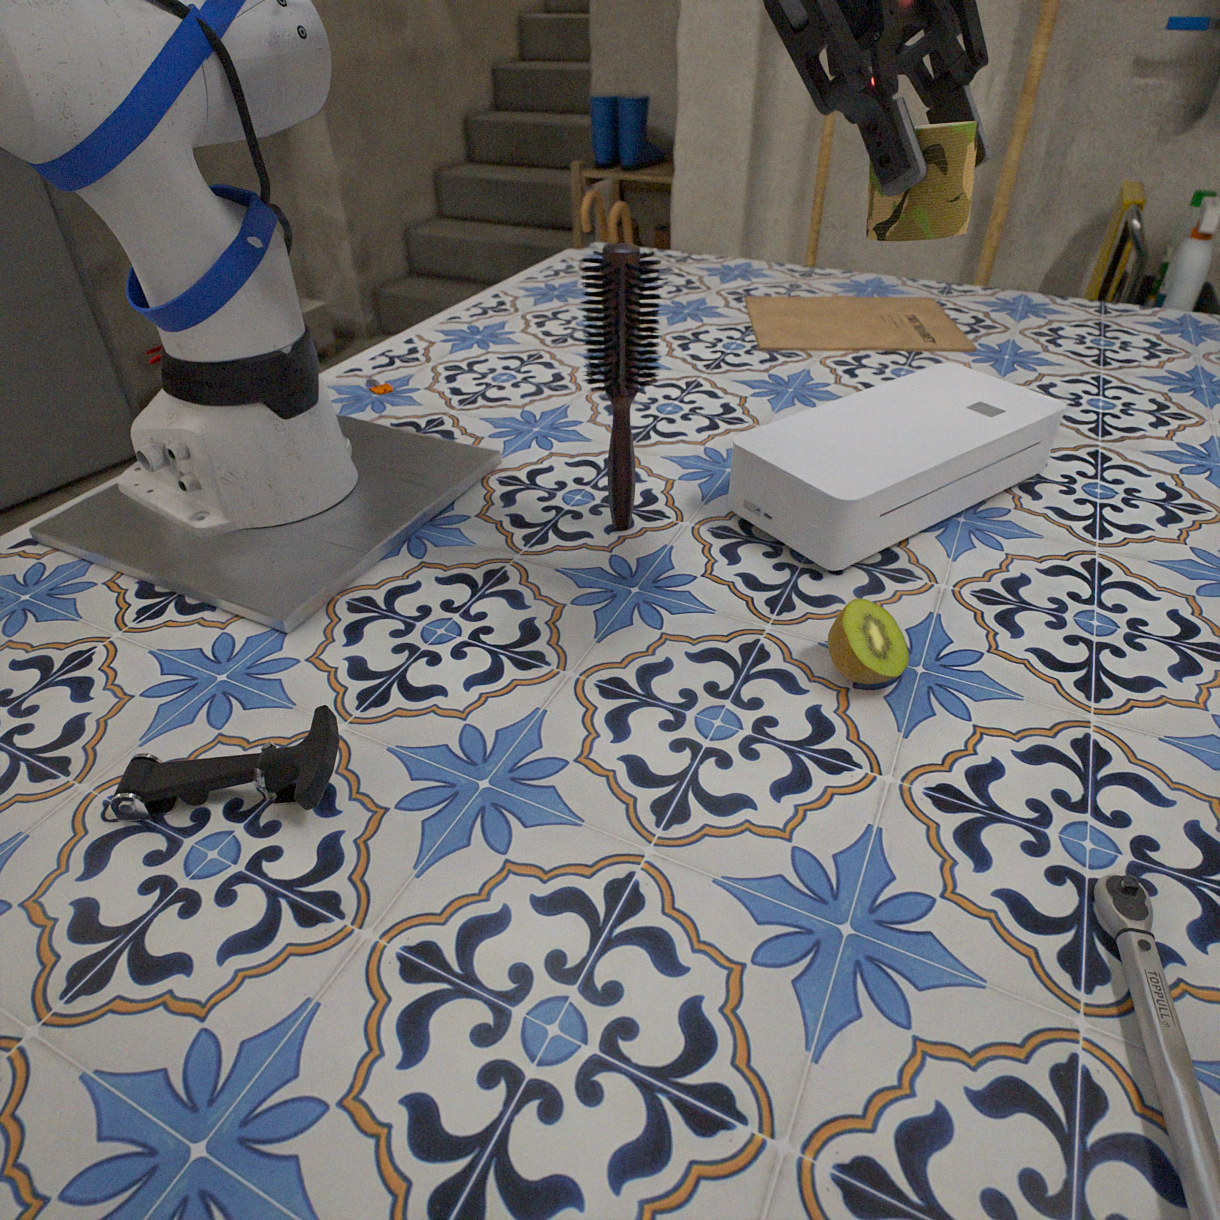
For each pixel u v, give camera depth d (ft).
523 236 11.274
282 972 1.303
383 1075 1.177
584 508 2.442
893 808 1.546
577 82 12.053
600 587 2.123
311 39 1.912
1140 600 2.050
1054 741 1.676
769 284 4.215
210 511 2.304
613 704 1.779
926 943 1.328
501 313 3.896
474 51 12.014
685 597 2.084
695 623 1.999
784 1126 1.118
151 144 1.710
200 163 9.460
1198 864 1.437
